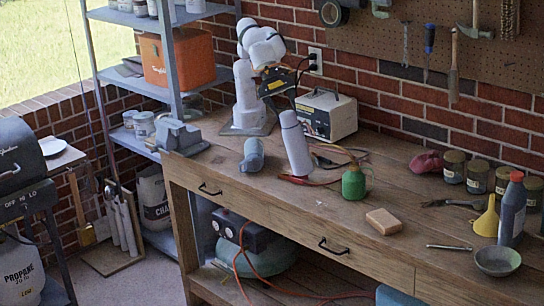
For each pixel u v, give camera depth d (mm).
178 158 2660
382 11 2363
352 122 2656
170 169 2782
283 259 2878
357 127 2689
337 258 2195
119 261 3543
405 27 2330
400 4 2356
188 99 3335
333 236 2169
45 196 2757
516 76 2118
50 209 2875
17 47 10022
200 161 2577
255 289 2962
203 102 3370
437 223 2048
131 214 3483
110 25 10427
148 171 3688
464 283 1796
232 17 3094
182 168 2708
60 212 3533
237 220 2874
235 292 2935
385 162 2447
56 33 10560
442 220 2061
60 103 3359
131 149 3378
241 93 2750
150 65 3084
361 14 2505
